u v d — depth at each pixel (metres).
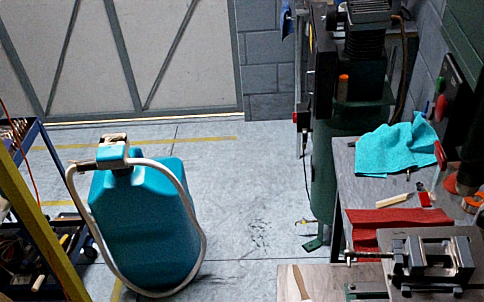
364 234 1.270
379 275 1.111
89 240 2.417
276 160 2.945
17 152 1.744
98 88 3.221
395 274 0.812
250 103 3.154
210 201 2.740
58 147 3.250
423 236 0.892
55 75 3.131
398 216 1.304
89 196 1.969
